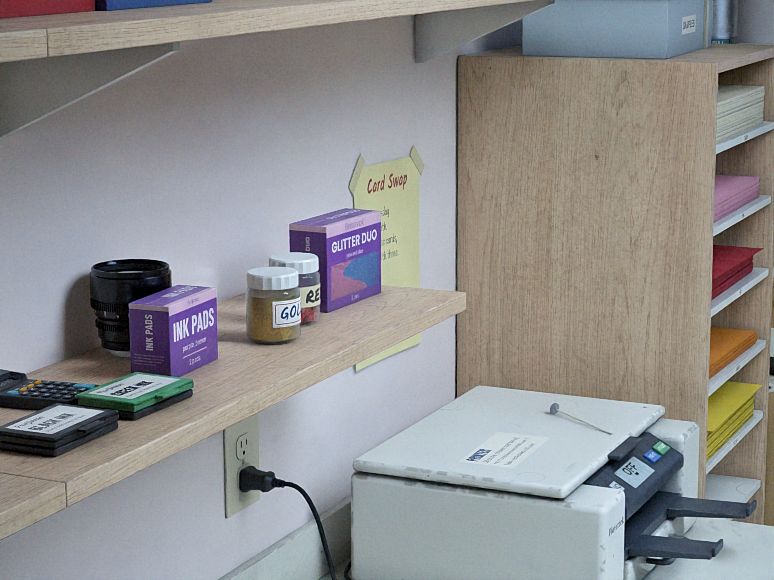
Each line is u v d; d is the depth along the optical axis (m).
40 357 1.832
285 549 2.320
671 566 2.456
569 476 2.274
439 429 2.487
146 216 1.990
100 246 1.914
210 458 2.160
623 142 2.643
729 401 2.876
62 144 1.837
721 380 2.751
